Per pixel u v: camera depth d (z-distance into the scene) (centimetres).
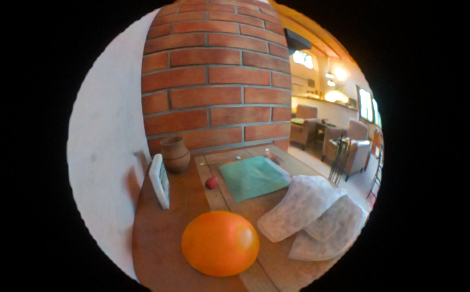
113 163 16.6
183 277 10.1
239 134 50.8
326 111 237.7
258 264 12.4
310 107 247.1
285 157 41.2
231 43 36.5
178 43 31.3
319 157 201.9
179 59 34.1
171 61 33.5
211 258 9.8
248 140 53.0
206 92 41.5
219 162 40.0
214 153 46.2
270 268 11.3
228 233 11.7
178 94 38.9
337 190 16.4
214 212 15.2
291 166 35.8
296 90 567.5
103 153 13.5
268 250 14.4
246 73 42.6
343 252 6.2
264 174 31.6
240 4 25.8
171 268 11.2
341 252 6.5
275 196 25.4
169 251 14.2
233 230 12.1
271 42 39.9
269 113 51.7
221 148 51.5
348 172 118.6
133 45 18.0
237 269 9.9
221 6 25.6
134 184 24.6
